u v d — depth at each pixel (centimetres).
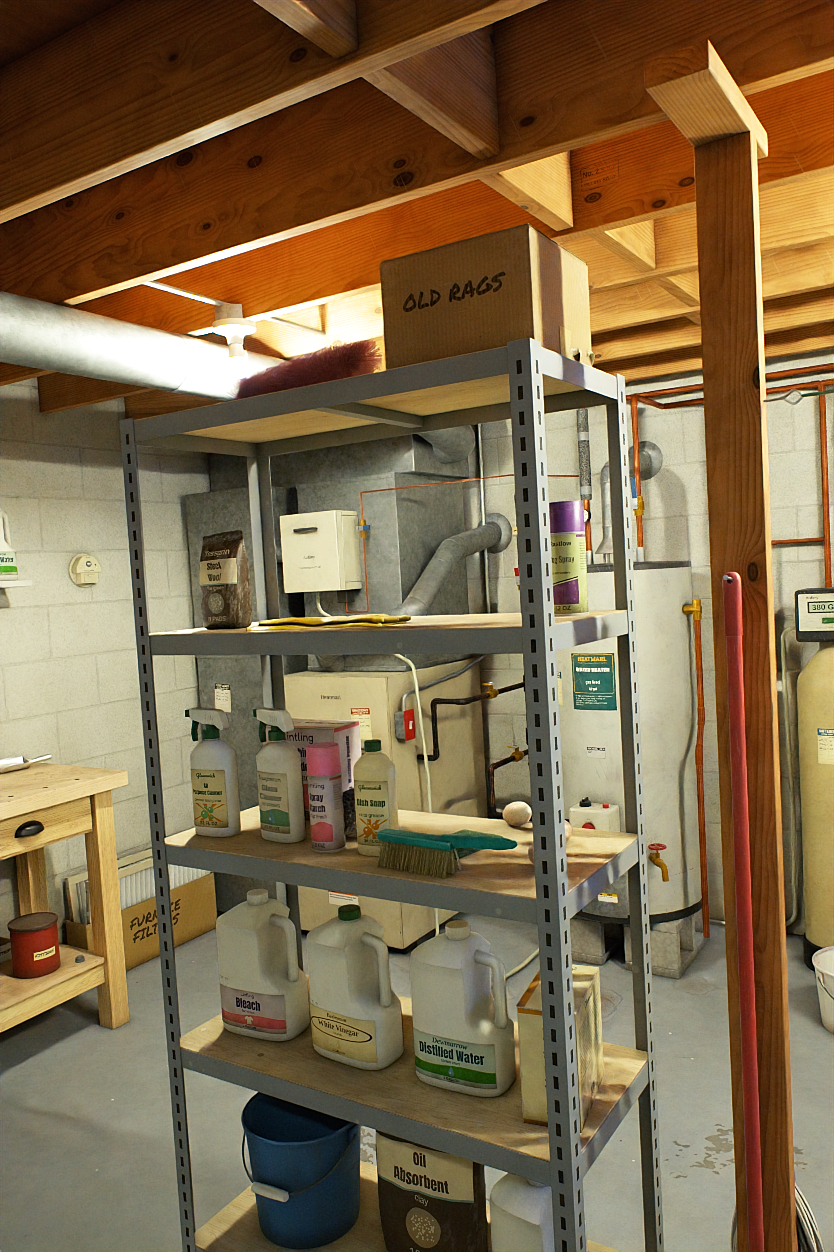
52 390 349.7
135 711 390.4
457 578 407.2
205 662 410.4
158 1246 211.4
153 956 376.2
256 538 221.2
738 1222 159.7
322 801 177.5
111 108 150.9
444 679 386.0
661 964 332.7
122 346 229.1
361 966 183.4
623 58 147.4
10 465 344.0
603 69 149.2
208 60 139.5
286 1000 193.1
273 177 185.6
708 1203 214.9
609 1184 223.4
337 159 177.3
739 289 147.6
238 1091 274.0
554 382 168.9
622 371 358.9
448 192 210.8
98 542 376.2
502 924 390.7
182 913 389.6
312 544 372.4
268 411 168.0
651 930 333.8
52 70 157.6
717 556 152.7
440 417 194.5
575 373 154.9
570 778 340.7
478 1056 168.1
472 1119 162.4
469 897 153.8
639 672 326.2
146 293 263.3
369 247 223.0
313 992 186.8
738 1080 157.8
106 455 380.3
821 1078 263.0
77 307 278.9
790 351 326.8
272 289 239.5
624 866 169.7
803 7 133.4
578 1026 157.2
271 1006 193.0
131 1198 228.6
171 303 258.5
